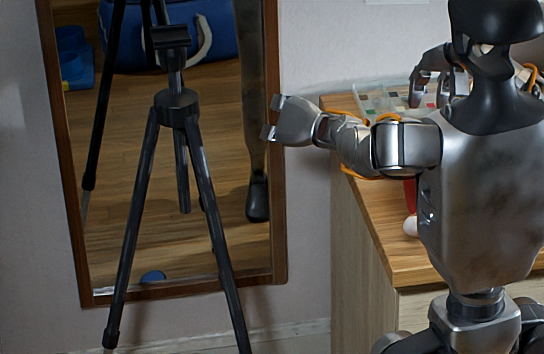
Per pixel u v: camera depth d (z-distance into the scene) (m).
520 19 1.843
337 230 2.922
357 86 2.828
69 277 2.980
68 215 2.848
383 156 1.958
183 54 2.344
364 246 2.651
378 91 2.807
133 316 3.080
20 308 3.005
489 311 2.178
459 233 2.026
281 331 3.182
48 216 2.873
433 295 2.422
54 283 2.981
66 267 2.962
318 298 3.155
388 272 2.357
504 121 1.946
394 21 2.752
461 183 1.967
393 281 2.336
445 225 2.018
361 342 2.822
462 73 2.375
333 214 2.943
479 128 1.939
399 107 2.744
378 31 2.758
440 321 2.202
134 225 2.548
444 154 1.948
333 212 2.940
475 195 1.986
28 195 2.831
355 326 2.865
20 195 2.828
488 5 1.845
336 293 3.042
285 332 3.184
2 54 2.627
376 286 2.588
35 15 2.591
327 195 2.982
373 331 2.678
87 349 3.112
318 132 2.348
